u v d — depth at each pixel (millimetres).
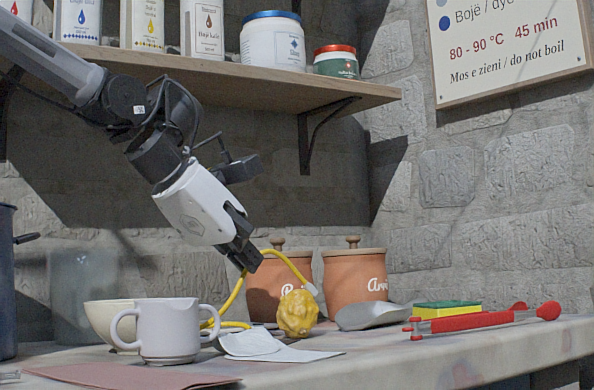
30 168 1148
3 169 1120
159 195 923
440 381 811
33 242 1138
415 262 1462
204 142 921
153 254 1266
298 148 1488
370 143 1584
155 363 775
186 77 1168
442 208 1412
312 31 1552
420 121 1465
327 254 1340
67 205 1180
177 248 1296
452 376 824
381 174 1552
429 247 1432
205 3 1229
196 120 908
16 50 784
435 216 1426
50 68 809
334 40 1586
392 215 1524
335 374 723
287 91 1301
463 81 1338
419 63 1472
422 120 1461
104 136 1238
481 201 1333
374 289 1312
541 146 1225
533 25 1208
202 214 919
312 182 1497
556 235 1194
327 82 1297
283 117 1473
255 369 725
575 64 1138
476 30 1313
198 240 970
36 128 1165
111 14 1270
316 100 1383
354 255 1314
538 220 1226
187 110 933
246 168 946
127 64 1072
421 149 1462
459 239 1374
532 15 1209
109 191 1231
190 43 1211
